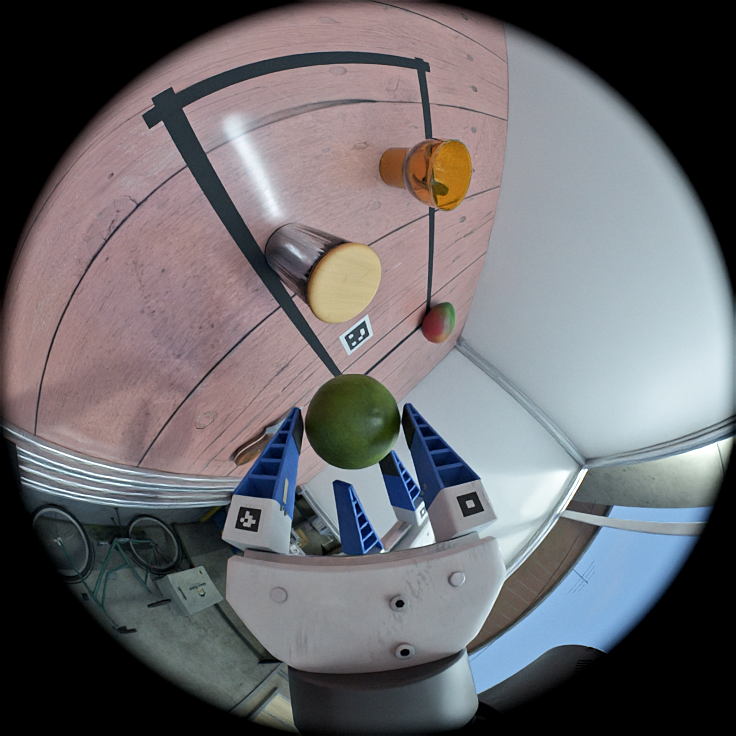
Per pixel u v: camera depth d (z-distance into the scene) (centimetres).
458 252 44.0
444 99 11.5
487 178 29.7
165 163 5.4
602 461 49.2
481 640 120.8
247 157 9.7
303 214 17.6
